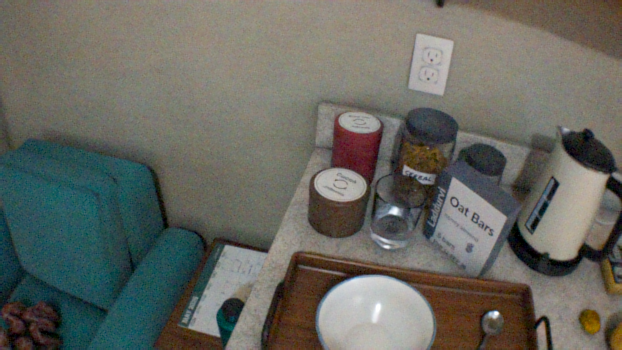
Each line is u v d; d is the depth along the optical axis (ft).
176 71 2.927
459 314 1.836
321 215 2.202
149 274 3.223
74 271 3.152
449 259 2.158
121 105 3.257
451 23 2.225
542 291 1.952
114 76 3.096
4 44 3.197
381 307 1.796
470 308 1.861
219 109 3.033
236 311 2.383
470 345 1.690
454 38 2.275
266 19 2.526
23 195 2.957
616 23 1.795
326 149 2.919
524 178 2.611
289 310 1.853
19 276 3.674
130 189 3.107
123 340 2.701
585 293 1.909
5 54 3.273
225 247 3.672
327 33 2.484
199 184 3.545
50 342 2.908
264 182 3.335
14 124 3.858
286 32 2.548
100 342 2.649
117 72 3.064
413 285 1.977
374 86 2.616
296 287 1.960
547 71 2.187
